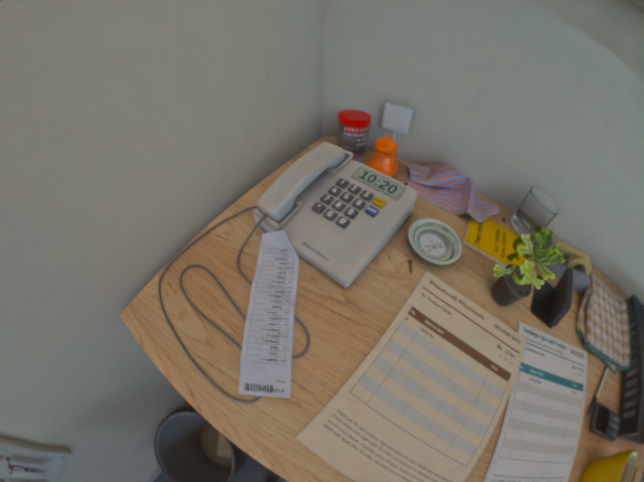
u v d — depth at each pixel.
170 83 0.229
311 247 0.341
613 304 0.264
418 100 0.428
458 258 0.364
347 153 0.405
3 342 0.098
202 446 0.671
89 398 0.263
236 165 0.427
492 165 0.428
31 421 0.117
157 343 0.269
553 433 0.168
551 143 0.303
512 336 0.274
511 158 0.388
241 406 0.232
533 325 0.282
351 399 0.240
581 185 0.300
